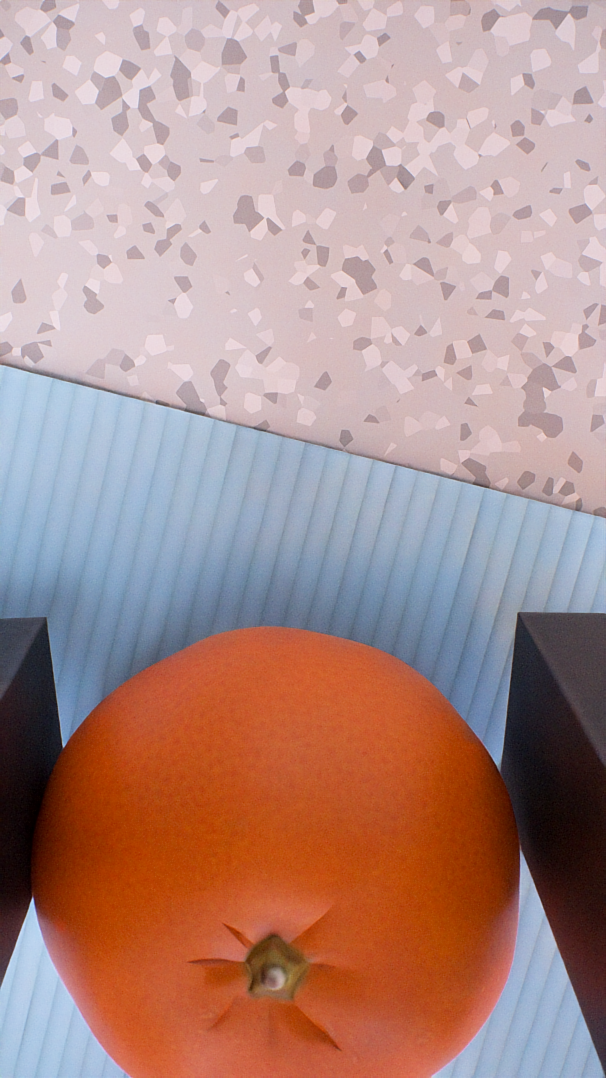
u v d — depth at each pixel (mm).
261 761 77
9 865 83
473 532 109
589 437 111
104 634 110
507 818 87
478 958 80
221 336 109
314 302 109
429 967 77
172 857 76
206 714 81
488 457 111
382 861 76
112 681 111
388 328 109
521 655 96
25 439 107
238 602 110
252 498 108
